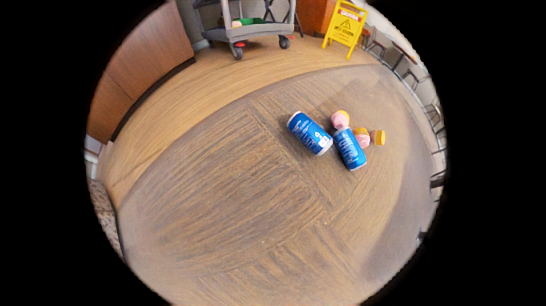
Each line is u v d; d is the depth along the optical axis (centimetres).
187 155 28.5
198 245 19.2
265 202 24.2
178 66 47.4
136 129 34.6
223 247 19.7
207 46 72.0
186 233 20.2
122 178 24.1
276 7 53.3
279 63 45.7
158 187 24.5
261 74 41.3
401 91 59.0
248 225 22.2
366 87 43.1
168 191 24.4
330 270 15.3
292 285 14.3
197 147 29.3
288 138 29.9
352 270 13.4
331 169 26.6
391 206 20.0
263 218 22.8
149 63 26.3
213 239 20.4
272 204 24.0
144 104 42.6
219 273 16.0
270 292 13.3
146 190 23.7
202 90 39.0
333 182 25.3
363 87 42.5
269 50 54.1
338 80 42.0
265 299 11.8
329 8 35.1
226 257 18.5
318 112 33.3
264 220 22.6
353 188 24.3
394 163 25.9
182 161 27.8
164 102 39.2
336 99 36.2
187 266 15.4
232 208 23.6
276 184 25.7
